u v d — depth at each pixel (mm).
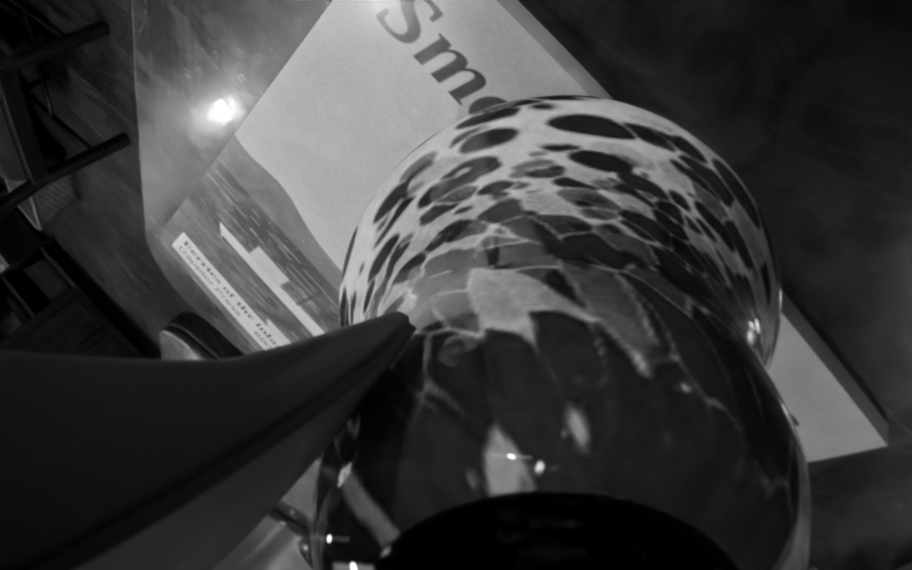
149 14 264
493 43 147
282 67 217
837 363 111
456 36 153
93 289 3169
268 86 227
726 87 116
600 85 138
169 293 2374
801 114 106
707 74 118
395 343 51
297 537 499
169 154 308
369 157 195
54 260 3225
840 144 101
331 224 225
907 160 91
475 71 154
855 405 105
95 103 2008
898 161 92
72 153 2410
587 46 137
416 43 163
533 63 141
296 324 283
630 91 133
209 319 381
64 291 3134
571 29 138
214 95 255
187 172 303
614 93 136
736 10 109
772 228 118
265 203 251
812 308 115
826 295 111
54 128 2434
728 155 120
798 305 117
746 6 107
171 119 290
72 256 3256
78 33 1655
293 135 218
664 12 121
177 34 255
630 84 132
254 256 279
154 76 284
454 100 162
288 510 511
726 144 120
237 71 237
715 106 119
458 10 150
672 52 122
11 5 2054
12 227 3484
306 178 223
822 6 96
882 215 97
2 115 1617
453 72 159
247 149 242
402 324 54
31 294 3411
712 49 116
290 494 474
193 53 252
